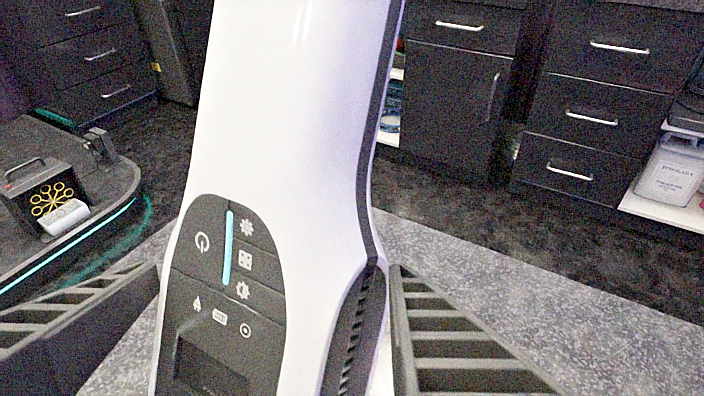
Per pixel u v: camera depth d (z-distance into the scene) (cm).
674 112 138.0
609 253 155.4
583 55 133.4
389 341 47.5
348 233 10.5
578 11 127.2
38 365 8.4
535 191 178.8
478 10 140.3
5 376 7.6
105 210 158.9
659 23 118.6
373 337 13.3
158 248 59.4
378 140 199.0
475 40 146.6
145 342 47.5
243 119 9.8
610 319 49.6
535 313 50.4
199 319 11.5
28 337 8.3
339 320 10.4
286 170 9.4
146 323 49.5
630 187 167.2
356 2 9.1
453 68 156.8
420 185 189.7
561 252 156.0
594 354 46.0
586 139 148.3
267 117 9.5
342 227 10.4
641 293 140.6
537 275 55.1
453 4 143.4
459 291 53.1
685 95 148.4
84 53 202.2
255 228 10.0
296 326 9.9
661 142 151.4
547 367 44.9
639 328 48.5
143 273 12.1
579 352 46.2
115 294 10.8
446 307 10.0
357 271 10.6
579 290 53.0
